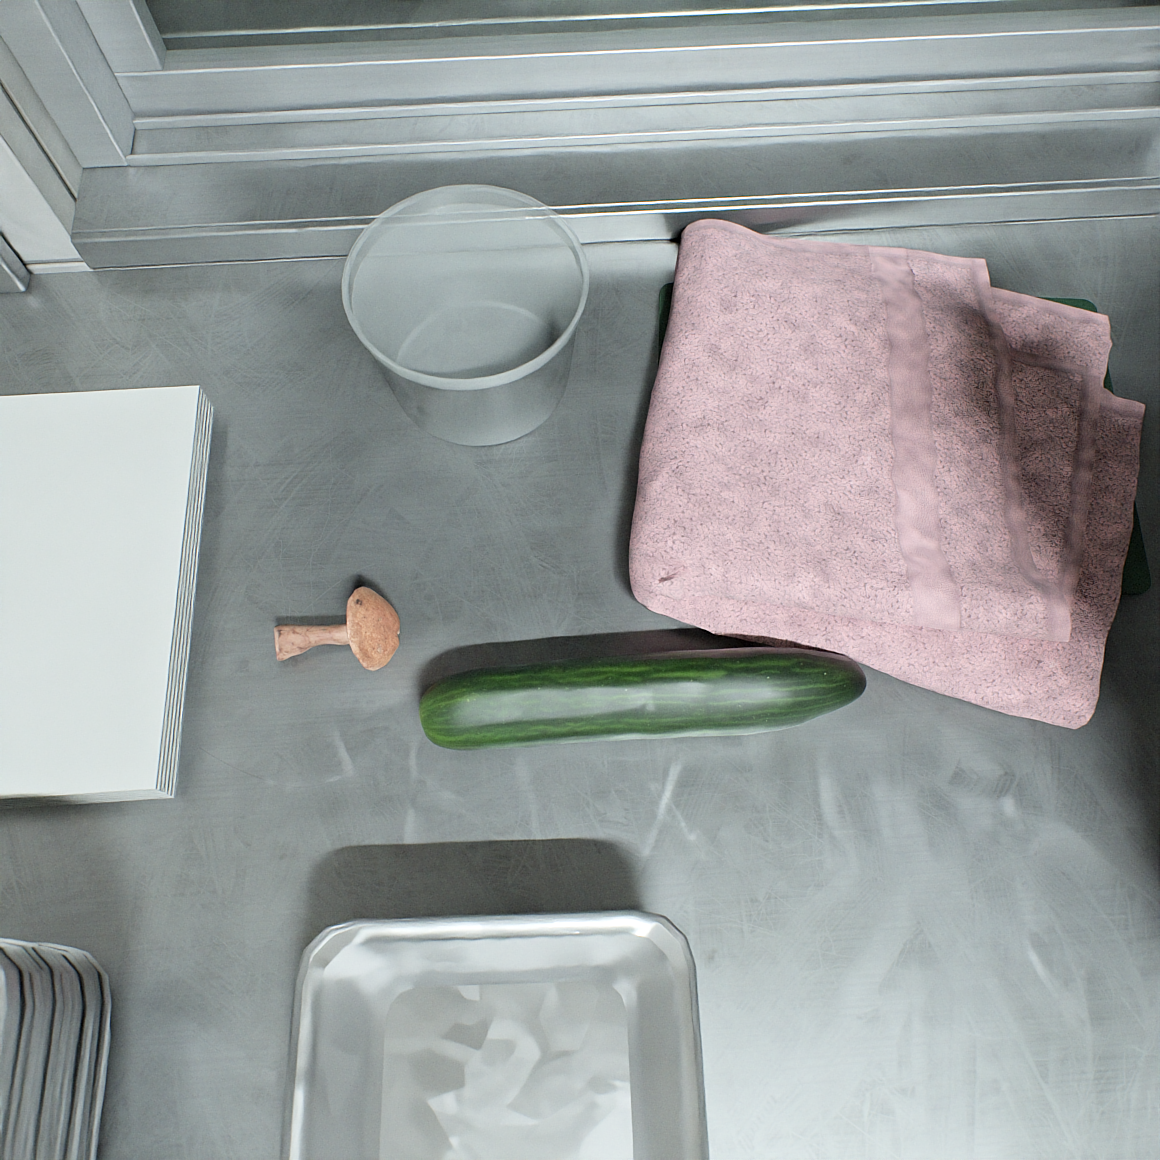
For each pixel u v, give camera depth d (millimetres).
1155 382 508
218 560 466
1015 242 545
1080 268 538
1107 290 531
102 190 528
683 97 551
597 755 429
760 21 583
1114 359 513
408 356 513
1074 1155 368
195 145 542
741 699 402
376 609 428
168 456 465
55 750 408
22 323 521
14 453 466
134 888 406
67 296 528
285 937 398
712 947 397
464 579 462
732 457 446
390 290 531
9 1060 284
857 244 536
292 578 462
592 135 537
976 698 430
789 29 534
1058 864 411
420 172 534
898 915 402
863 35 533
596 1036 384
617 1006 388
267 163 537
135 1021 386
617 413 499
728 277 489
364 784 423
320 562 466
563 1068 379
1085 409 472
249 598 458
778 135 546
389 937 355
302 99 542
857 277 502
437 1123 372
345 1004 366
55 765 406
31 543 447
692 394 463
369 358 513
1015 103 556
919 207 534
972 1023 386
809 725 434
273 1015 387
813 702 409
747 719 405
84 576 440
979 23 537
